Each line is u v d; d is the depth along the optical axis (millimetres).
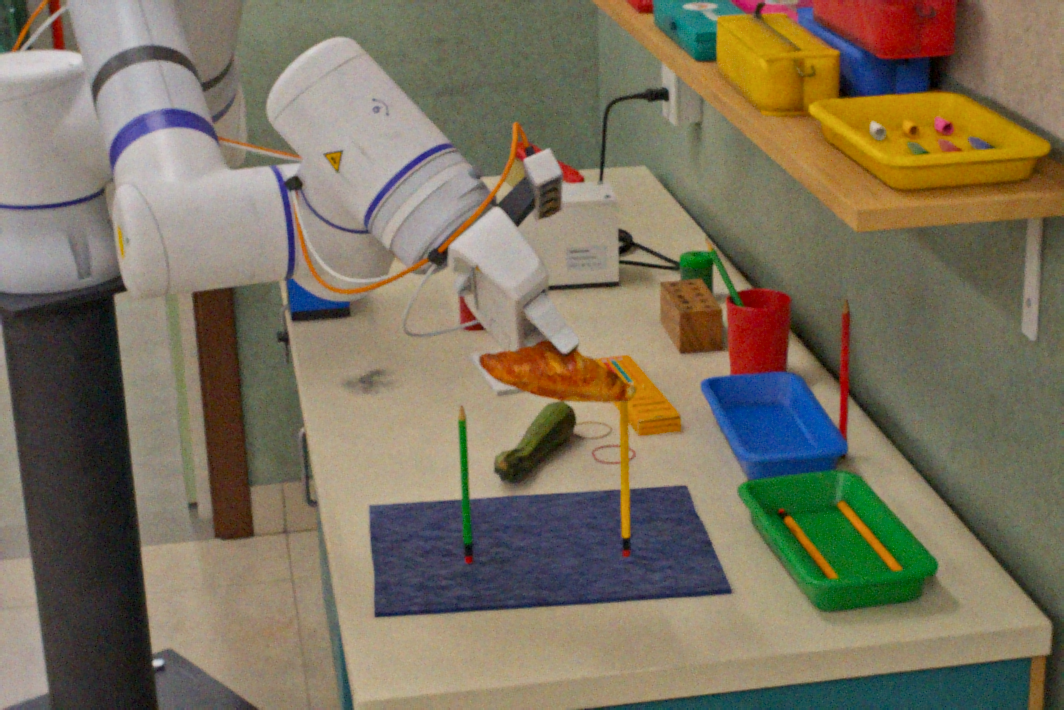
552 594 1748
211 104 2555
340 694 2874
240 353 3574
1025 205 1552
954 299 1903
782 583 1766
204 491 3745
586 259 2541
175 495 3871
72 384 2687
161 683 3157
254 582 3510
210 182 1727
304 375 2286
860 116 1741
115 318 2732
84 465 2729
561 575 1782
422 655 1660
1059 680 1732
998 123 1657
